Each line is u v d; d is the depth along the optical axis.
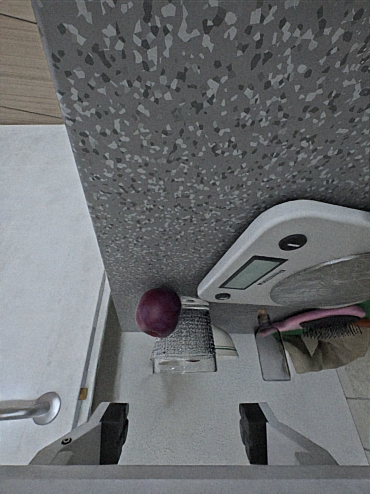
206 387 0.683
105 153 0.097
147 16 0.060
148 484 0.058
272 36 0.064
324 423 0.623
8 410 0.348
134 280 0.228
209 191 0.119
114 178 0.109
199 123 0.086
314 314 0.331
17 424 0.387
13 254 0.581
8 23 0.679
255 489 0.057
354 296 0.229
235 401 0.680
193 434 0.613
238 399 0.685
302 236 0.127
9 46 0.726
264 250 0.144
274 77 0.073
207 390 0.679
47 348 0.455
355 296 0.229
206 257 0.186
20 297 0.516
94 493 0.056
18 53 0.742
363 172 0.110
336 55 0.069
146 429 0.597
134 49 0.066
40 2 0.057
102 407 0.105
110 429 0.095
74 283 0.536
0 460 0.361
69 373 0.430
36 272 0.552
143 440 0.583
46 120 0.937
